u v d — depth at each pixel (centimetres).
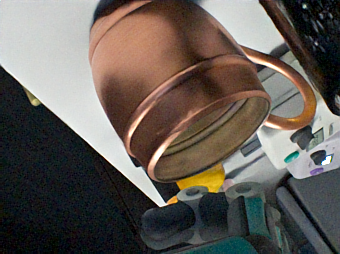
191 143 35.7
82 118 41.3
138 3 30.8
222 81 28.1
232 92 27.9
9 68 32.4
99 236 321.5
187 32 29.1
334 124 54.3
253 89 28.8
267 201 97.0
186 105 27.6
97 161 126.9
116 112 30.0
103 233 320.9
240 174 74.9
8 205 229.4
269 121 33.1
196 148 35.2
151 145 28.6
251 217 11.9
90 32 33.1
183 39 28.8
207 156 34.8
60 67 34.9
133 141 29.8
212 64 28.3
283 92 48.1
